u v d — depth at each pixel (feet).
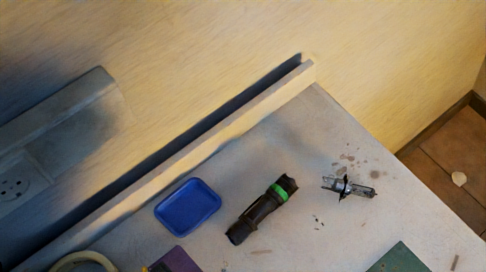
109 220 2.826
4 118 2.108
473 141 6.270
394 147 5.733
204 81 2.803
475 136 6.296
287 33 3.022
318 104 3.282
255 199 3.028
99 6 2.064
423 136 6.053
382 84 4.403
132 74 2.419
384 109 4.803
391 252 2.971
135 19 2.224
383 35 3.836
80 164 2.580
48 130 2.155
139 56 2.376
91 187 2.750
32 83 2.089
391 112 4.973
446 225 3.063
